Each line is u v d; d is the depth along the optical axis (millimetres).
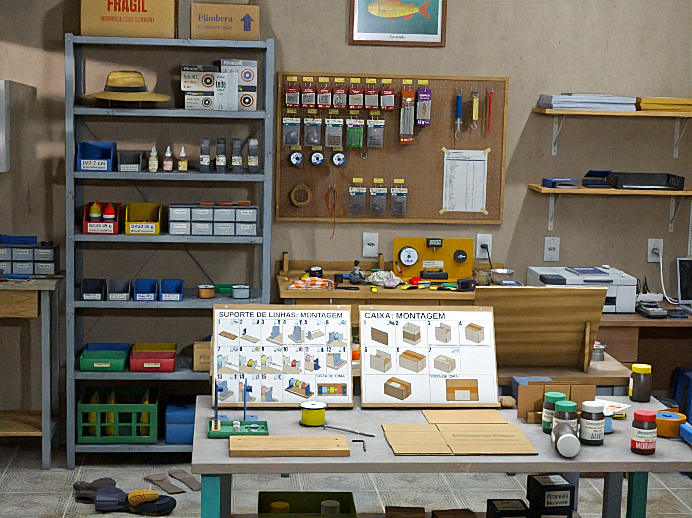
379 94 6144
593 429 3608
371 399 3956
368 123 6118
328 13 6088
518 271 6357
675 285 6445
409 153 6198
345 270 6245
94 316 6186
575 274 6032
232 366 3948
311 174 6167
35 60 5989
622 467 3475
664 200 6377
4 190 6060
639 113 6037
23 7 5950
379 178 6202
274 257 6229
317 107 6094
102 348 6174
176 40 5641
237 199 6172
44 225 6101
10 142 6031
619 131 6305
